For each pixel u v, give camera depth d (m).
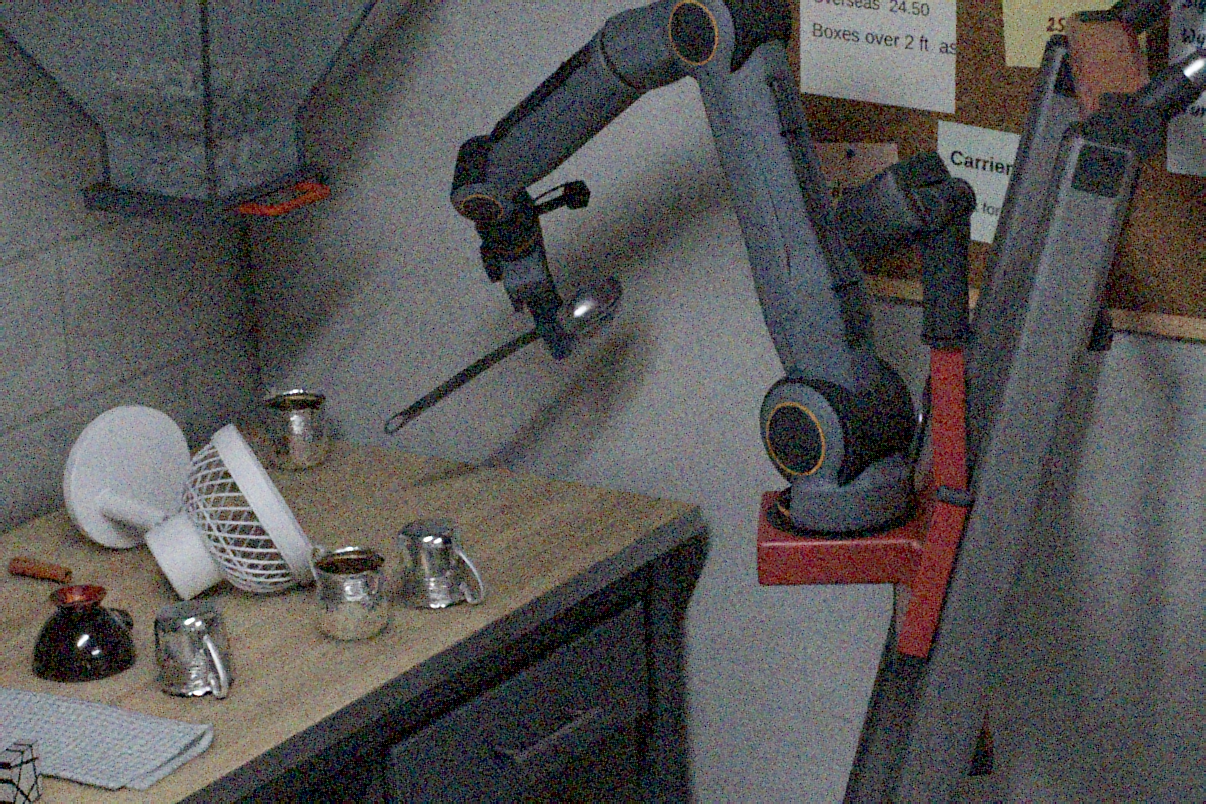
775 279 3.601
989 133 3.946
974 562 3.475
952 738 3.534
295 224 4.582
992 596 3.484
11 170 4.254
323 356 4.620
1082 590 4.061
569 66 3.739
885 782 3.967
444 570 3.981
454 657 3.895
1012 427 3.429
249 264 4.641
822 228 3.604
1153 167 3.844
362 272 4.541
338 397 4.625
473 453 4.521
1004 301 3.785
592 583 4.102
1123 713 4.077
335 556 3.955
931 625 3.498
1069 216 3.360
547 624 4.104
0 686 3.846
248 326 4.656
